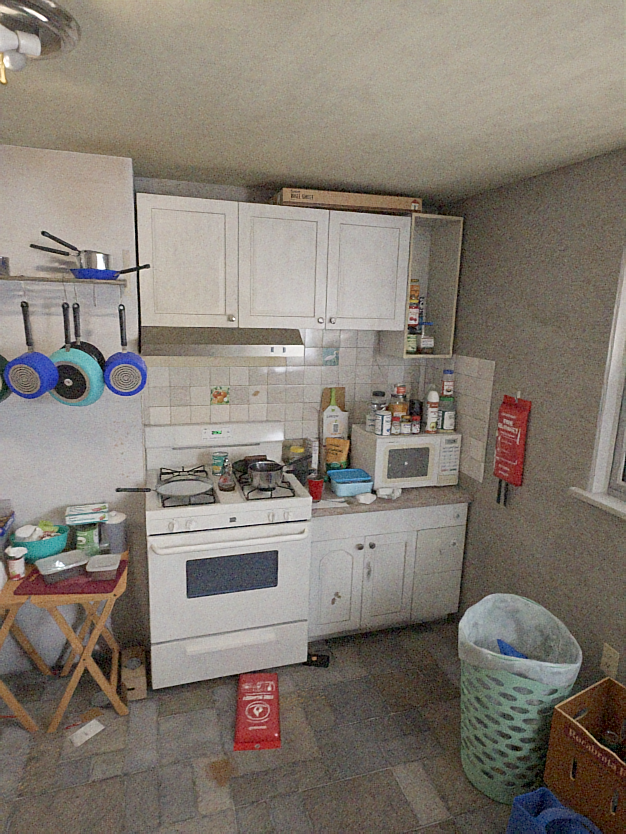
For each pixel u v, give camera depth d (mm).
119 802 1915
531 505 2427
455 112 1611
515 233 2472
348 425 3220
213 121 1762
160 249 2396
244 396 2985
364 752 2163
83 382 2102
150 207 2349
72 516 2309
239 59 1304
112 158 2233
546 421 2317
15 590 2094
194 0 1053
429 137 1856
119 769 2049
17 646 2533
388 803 1945
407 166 2249
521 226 2431
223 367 2914
